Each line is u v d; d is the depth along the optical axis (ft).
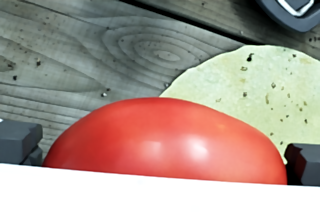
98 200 0.181
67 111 0.907
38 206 0.170
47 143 0.901
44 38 0.860
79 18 0.882
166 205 0.181
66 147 0.323
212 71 1.021
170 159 0.292
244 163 0.302
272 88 1.105
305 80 1.148
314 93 1.160
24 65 0.853
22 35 0.840
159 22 0.959
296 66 1.140
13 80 0.849
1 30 0.821
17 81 0.853
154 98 0.353
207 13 1.005
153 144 0.297
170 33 0.975
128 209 0.175
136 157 0.292
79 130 0.328
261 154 0.315
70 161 0.311
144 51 0.956
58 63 0.881
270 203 0.189
